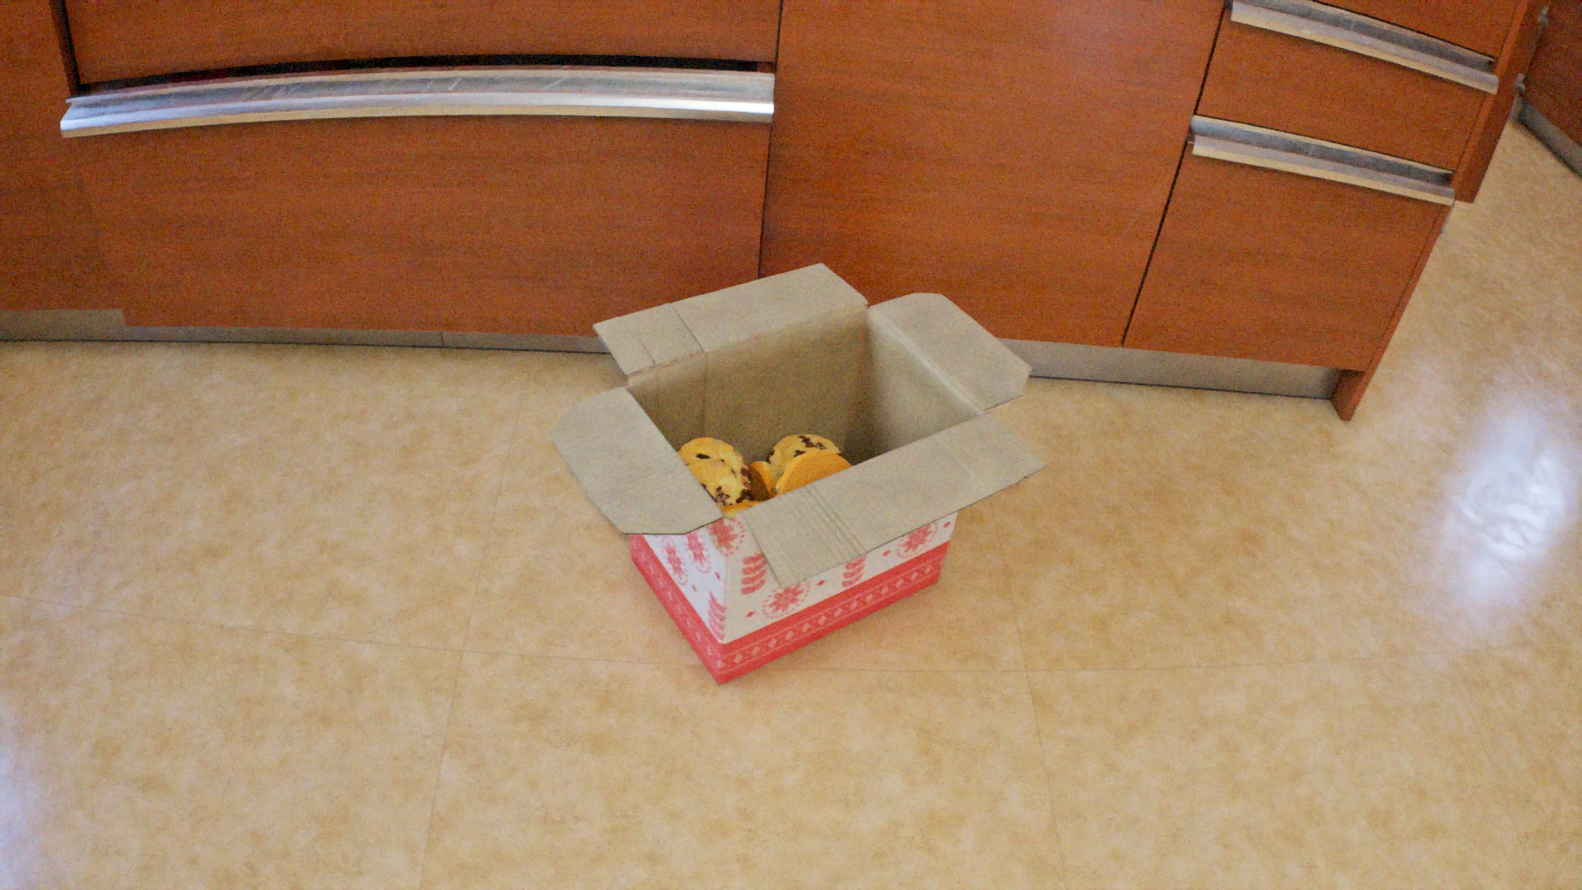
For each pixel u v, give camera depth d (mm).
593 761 944
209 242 1126
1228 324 1335
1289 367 1455
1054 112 1120
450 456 1228
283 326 1224
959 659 1078
